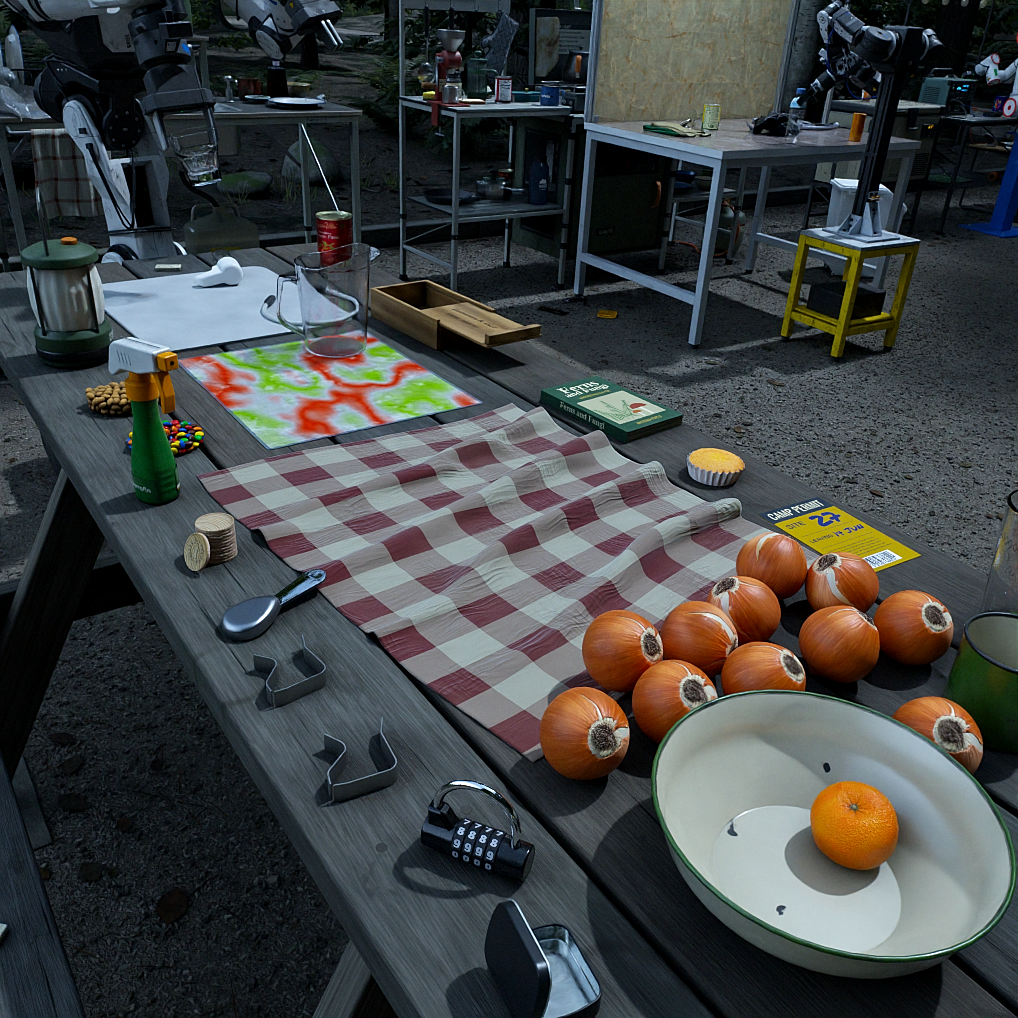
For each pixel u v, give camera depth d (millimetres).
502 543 974
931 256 5731
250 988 1345
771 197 6857
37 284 1331
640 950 585
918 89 9643
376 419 1281
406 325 1595
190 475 1111
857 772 692
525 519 1057
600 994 541
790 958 536
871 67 3751
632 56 4167
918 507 2777
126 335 1529
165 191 2266
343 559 946
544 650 841
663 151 3824
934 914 597
